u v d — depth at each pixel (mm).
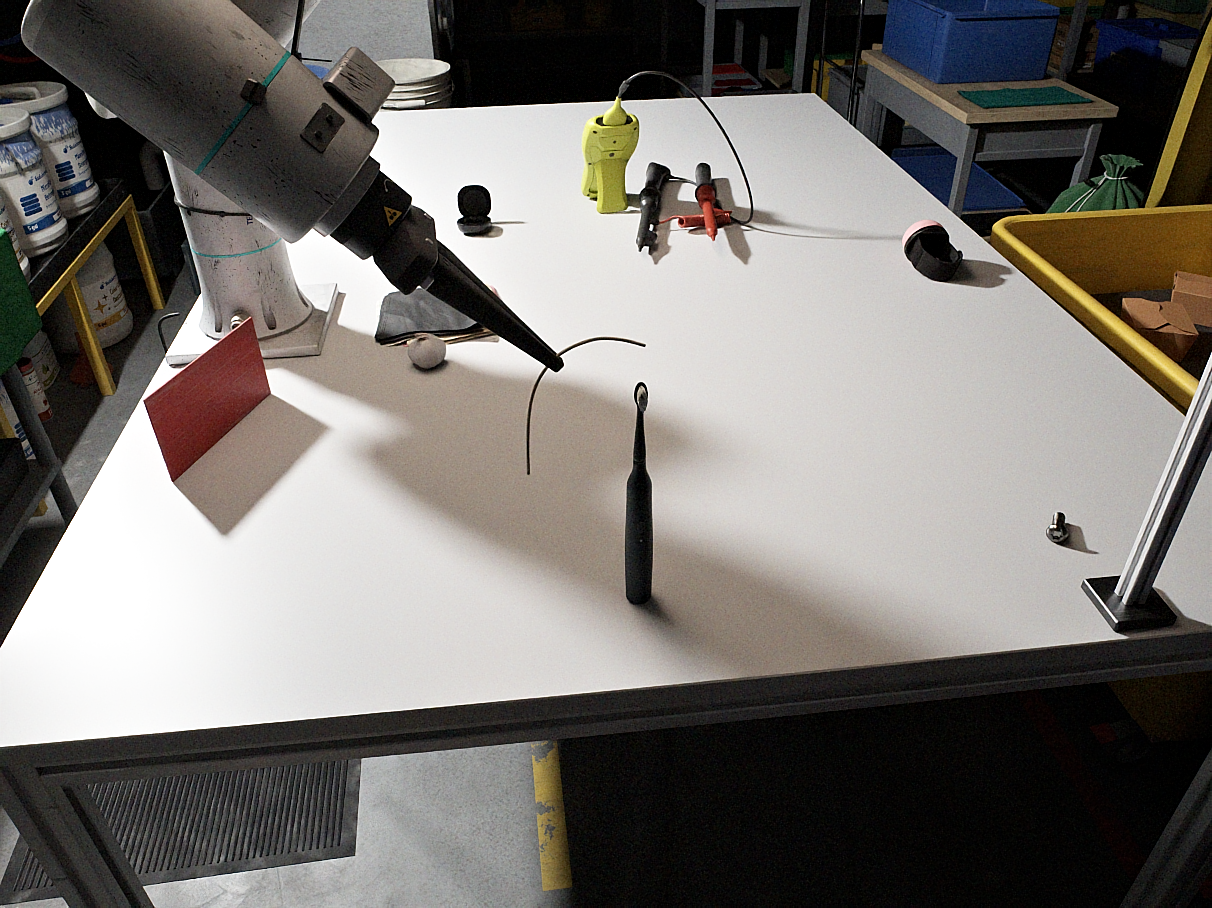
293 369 1249
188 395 1045
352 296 1432
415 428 1126
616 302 1402
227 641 842
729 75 5117
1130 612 839
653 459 1067
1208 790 1065
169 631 853
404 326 1314
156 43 518
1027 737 1777
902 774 1715
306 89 567
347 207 600
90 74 525
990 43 3359
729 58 6519
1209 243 1972
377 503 1006
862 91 4103
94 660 825
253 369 1155
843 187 1805
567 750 1770
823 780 1707
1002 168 4516
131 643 841
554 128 2158
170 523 983
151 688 798
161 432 1011
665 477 1038
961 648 823
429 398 1183
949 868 1561
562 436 1108
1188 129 1992
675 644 833
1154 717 1576
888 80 3764
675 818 1648
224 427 1116
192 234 1221
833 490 1014
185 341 1286
